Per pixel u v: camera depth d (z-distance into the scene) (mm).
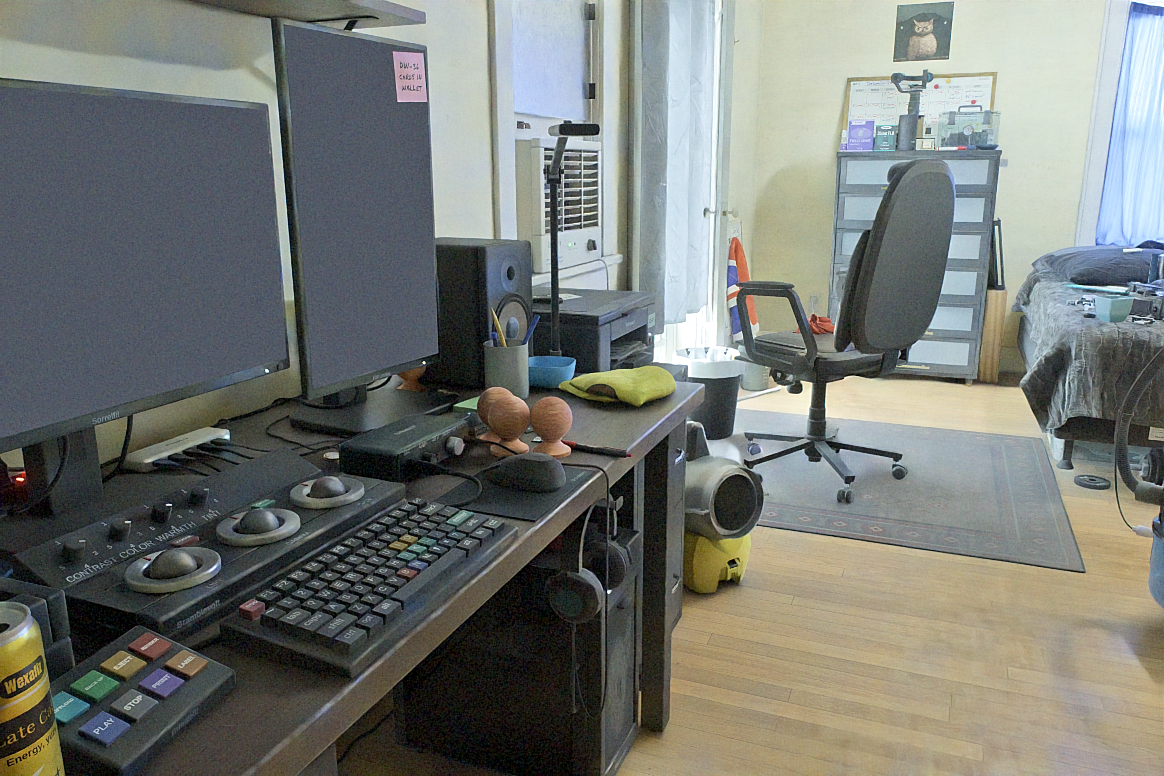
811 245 5345
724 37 3707
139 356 1019
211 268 1107
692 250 3899
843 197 4740
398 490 1043
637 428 1399
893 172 2772
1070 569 2556
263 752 620
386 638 750
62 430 938
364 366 1413
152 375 1039
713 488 2301
